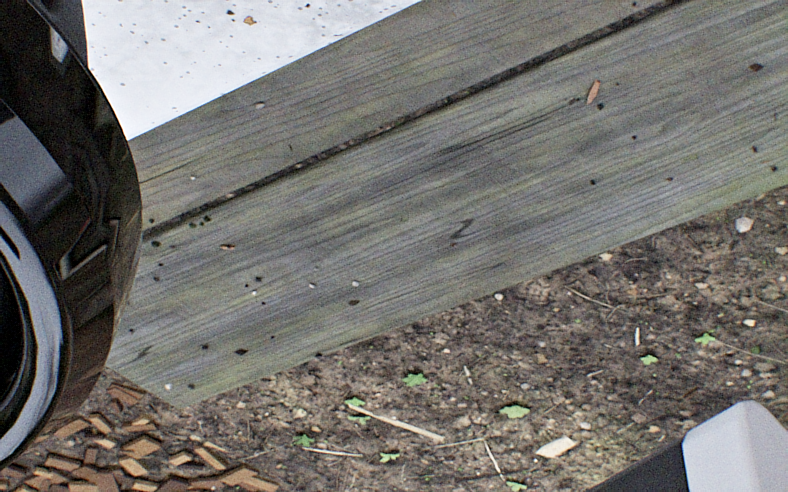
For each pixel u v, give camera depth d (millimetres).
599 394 1866
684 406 1868
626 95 1509
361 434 1951
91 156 168
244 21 305
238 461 2020
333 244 1694
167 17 305
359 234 1680
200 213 1676
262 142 1585
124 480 2067
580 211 1633
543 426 1919
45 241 167
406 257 1703
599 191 1609
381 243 1688
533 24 1450
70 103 165
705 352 1794
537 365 1832
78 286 174
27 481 2083
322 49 1488
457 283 1730
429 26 1460
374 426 1938
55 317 174
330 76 1513
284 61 313
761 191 1595
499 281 1723
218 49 310
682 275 1696
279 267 1728
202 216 1675
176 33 308
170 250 1717
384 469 1999
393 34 1469
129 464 2037
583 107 1524
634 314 1749
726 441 142
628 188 1603
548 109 1529
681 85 1495
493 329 1788
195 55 312
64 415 194
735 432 141
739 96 1501
